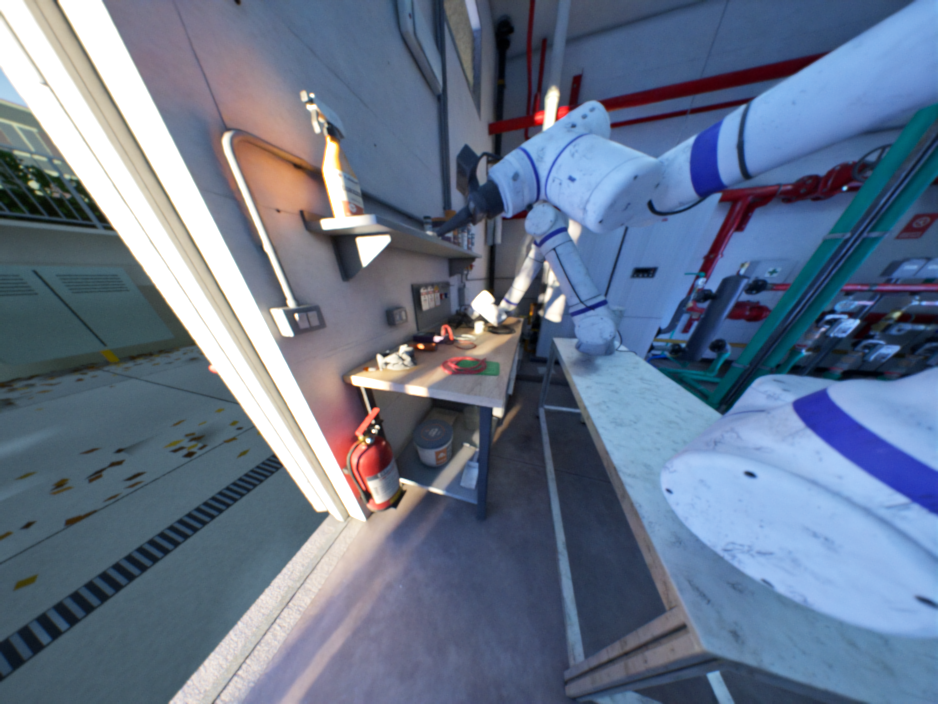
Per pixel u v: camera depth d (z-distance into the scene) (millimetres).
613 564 850
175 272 485
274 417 674
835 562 165
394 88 810
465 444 1248
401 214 952
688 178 304
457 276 1760
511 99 2169
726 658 230
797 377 322
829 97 208
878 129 1654
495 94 2096
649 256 1812
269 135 473
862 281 2065
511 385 1569
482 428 702
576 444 1452
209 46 377
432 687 599
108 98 345
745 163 266
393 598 765
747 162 265
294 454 807
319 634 690
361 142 702
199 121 378
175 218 424
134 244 467
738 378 1594
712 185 300
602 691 453
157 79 333
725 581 286
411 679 611
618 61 1872
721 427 272
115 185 422
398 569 841
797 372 2473
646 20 1738
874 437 152
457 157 325
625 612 729
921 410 146
